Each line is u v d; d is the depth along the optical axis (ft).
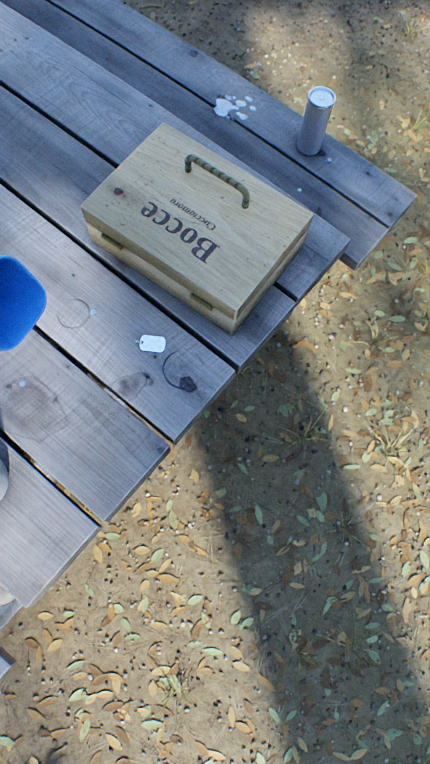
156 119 2.882
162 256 2.316
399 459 4.902
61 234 2.650
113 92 2.922
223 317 2.416
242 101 4.174
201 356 2.508
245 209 2.406
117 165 2.805
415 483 4.855
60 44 3.011
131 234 2.339
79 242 2.686
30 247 2.621
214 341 2.532
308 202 3.938
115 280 2.594
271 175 3.988
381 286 5.398
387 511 4.775
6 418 2.376
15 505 2.273
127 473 2.339
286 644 4.417
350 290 5.365
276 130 4.112
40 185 2.725
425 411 5.054
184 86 4.210
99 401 2.422
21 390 2.416
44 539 2.241
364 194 3.987
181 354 2.506
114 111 2.884
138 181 2.419
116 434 2.384
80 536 2.253
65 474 2.322
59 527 2.258
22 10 4.365
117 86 2.936
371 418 5.001
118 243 2.464
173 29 6.252
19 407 2.393
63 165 2.767
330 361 5.146
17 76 2.927
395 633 4.480
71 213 2.687
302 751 4.170
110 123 2.859
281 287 2.657
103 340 2.504
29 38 3.015
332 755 4.185
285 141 4.086
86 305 2.549
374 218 3.969
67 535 2.251
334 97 3.591
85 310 2.542
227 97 4.182
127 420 2.404
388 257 5.500
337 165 4.049
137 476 2.337
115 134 2.840
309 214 2.417
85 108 2.881
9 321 1.419
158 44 4.312
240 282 2.301
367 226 3.908
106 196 2.388
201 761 4.108
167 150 2.476
